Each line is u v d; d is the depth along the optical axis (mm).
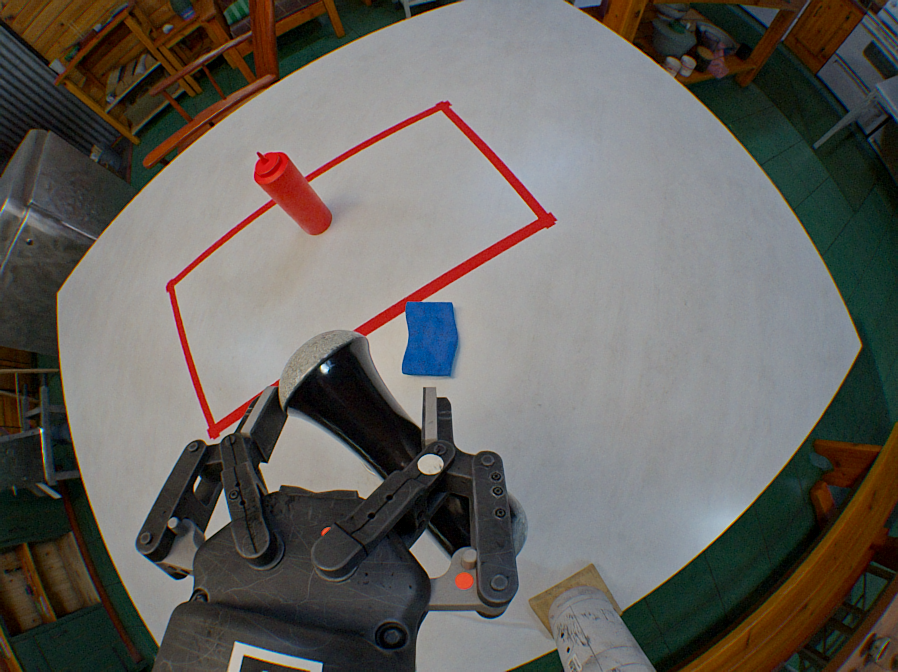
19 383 1327
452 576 89
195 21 1227
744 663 455
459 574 89
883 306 957
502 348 458
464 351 462
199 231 558
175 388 500
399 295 487
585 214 483
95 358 542
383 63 596
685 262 452
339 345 151
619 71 540
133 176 1647
